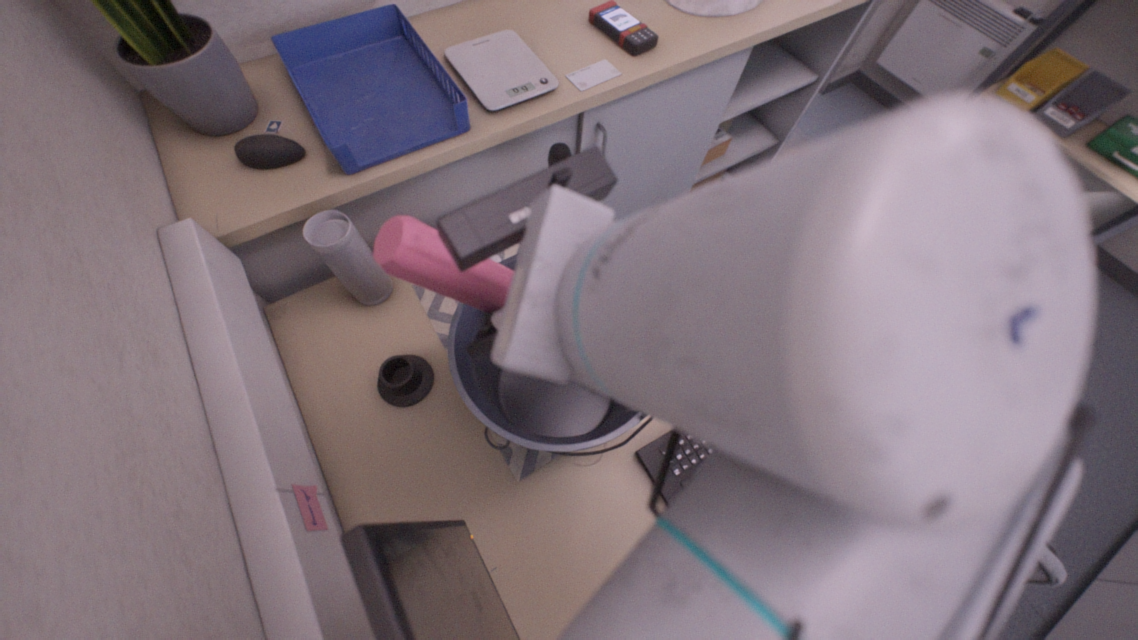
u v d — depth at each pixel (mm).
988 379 80
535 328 197
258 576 424
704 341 100
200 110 696
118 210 541
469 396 530
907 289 71
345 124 775
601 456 727
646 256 129
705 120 1162
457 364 550
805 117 2254
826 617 114
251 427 486
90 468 329
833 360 72
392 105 803
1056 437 96
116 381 396
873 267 70
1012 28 1728
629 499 699
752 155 1595
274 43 772
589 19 947
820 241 74
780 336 79
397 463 707
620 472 717
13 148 426
